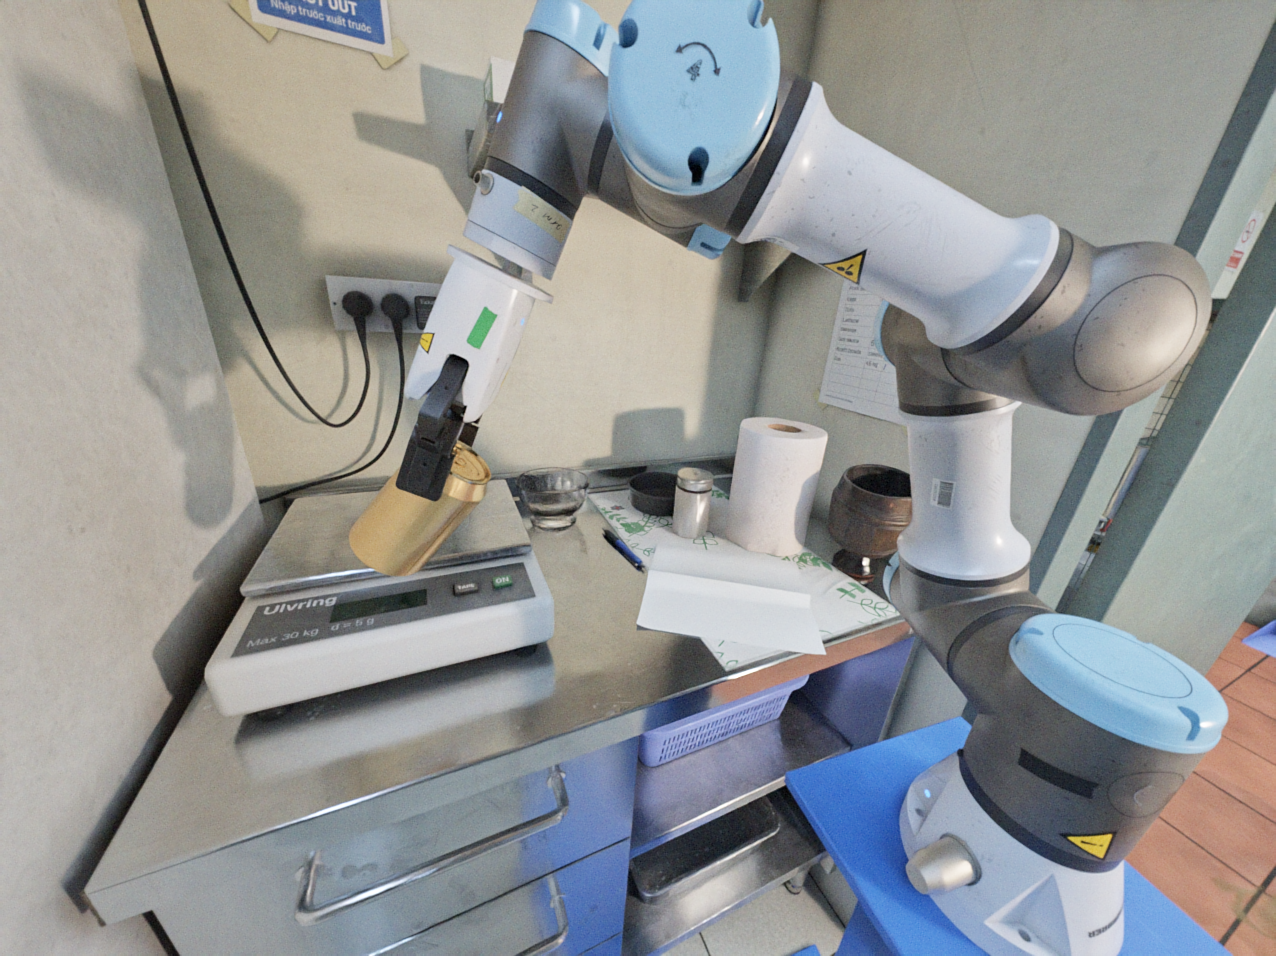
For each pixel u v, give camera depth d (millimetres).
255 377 667
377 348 717
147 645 407
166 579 443
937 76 637
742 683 507
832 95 795
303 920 358
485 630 464
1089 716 243
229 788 353
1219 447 556
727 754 817
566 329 827
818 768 405
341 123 606
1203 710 230
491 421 832
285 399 691
